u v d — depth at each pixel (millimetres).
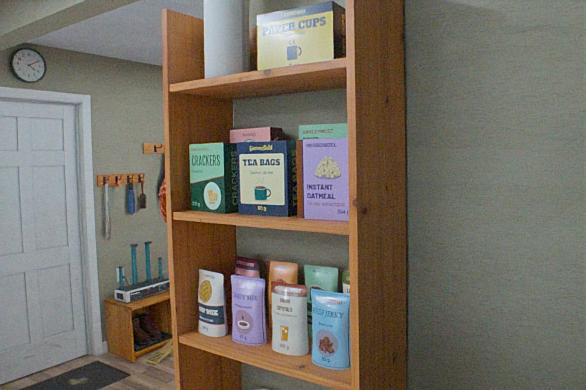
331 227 911
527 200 946
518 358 968
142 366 3447
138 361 3534
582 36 875
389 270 1000
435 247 1055
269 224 993
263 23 1046
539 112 925
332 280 1133
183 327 1186
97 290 3626
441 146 1036
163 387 3122
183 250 1187
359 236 883
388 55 985
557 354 926
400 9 1038
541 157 927
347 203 950
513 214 962
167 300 3901
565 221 909
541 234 934
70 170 3525
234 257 1348
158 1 2467
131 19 2766
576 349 907
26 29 2065
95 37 3133
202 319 1188
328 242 1206
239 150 1078
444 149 1033
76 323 3562
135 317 3816
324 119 1194
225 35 1125
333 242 1198
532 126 933
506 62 953
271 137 1175
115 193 3783
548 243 928
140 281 3992
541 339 942
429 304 1069
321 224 923
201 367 1238
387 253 990
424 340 1079
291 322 1051
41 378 3199
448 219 1036
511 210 963
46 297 3374
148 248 3840
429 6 1033
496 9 958
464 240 1019
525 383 962
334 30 972
